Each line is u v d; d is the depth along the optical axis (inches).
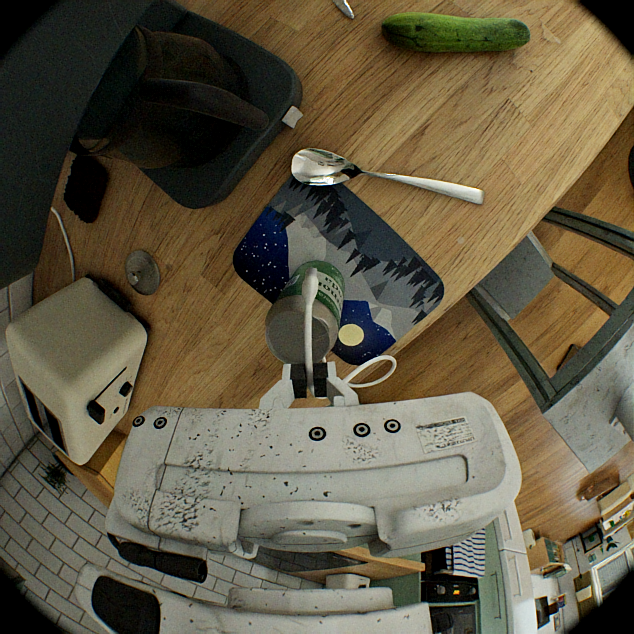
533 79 7.01
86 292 13.52
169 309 15.09
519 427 60.66
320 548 3.91
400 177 10.15
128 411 21.03
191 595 27.65
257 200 11.74
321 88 9.19
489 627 25.77
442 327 51.65
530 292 35.99
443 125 9.12
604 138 7.03
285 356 9.11
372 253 12.01
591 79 5.73
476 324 50.19
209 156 9.51
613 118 6.25
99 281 14.02
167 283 14.33
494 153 9.16
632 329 10.05
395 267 12.12
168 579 27.76
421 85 8.49
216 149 9.36
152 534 3.46
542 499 78.34
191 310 14.86
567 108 7.11
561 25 4.72
